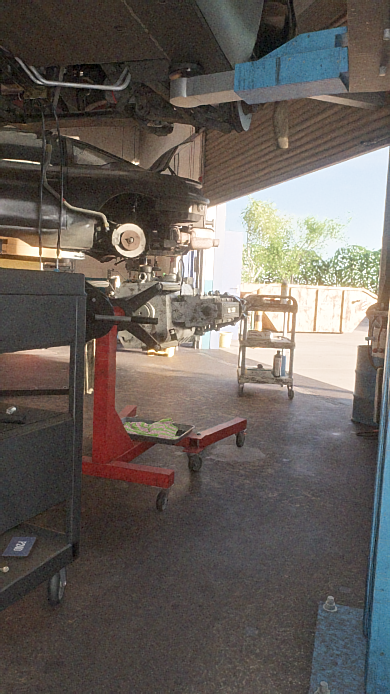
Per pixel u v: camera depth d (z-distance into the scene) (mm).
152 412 4163
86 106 3284
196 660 1404
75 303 1476
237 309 2918
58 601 1588
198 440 2890
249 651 1449
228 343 9132
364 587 1795
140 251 5443
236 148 7373
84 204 5089
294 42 1537
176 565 1881
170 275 2918
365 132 4762
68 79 3082
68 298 1446
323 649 1441
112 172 5195
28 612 1575
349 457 3237
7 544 1578
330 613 1605
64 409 4127
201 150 8886
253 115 6910
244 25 1664
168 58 1682
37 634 1478
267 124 6516
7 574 1417
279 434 3689
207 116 2149
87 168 5146
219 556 1959
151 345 2406
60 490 1485
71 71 3245
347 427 3975
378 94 4408
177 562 1902
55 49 1660
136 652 1424
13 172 4887
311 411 4463
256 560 1942
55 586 1567
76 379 1509
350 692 1289
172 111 2208
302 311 13082
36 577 1422
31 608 1595
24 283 1289
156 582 1767
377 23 1162
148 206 5605
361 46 1273
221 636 1506
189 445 2883
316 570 1891
